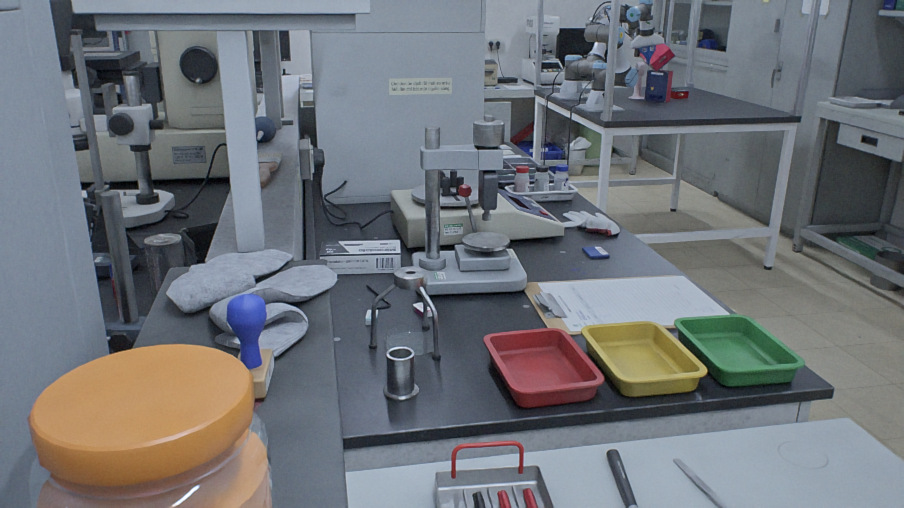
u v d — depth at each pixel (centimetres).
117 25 74.2
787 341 298.0
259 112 177.3
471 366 111.6
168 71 205.5
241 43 77.2
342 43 179.5
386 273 147.2
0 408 50.9
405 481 88.8
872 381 268.2
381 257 146.0
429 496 86.3
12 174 55.2
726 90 472.1
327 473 45.5
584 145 547.8
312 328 64.6
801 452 95.0
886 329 309.1
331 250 146.6
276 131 154.7
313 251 141.4
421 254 148.4
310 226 155.9
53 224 63.2
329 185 190.8
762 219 448.8
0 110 53.8
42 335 59.3
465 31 184.1
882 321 316.5
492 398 103.0
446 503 84.5
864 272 370.9
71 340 66.0
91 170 205.0
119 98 216.2
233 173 81.5
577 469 91.3
